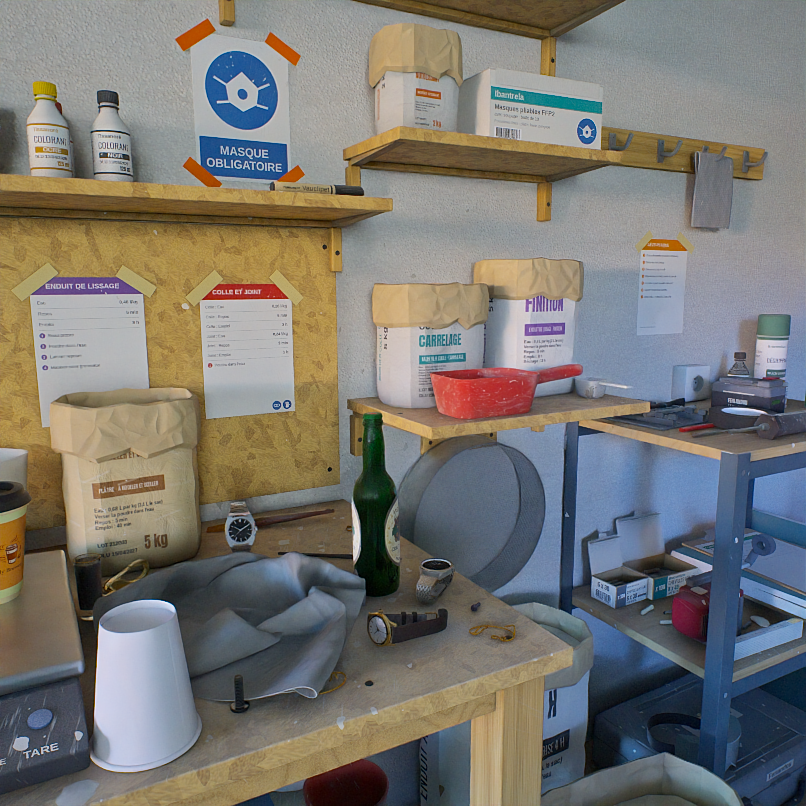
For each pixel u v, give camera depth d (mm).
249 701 640
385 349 1143
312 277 1152
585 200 1422
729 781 1328
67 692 578
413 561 963
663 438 1250
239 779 568
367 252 1206
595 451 1539
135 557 921
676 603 1310
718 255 1639
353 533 848
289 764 623
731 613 1171
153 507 924
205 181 1059
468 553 1313
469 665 699
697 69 1519
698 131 1548
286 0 1079
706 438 1233
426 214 1251
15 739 534
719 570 1167
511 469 1333
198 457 1104
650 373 1586
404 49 1022
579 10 1198
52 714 558
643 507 1640
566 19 1239
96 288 997
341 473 1244
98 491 887
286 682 636
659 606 1454
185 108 1032
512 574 1367
